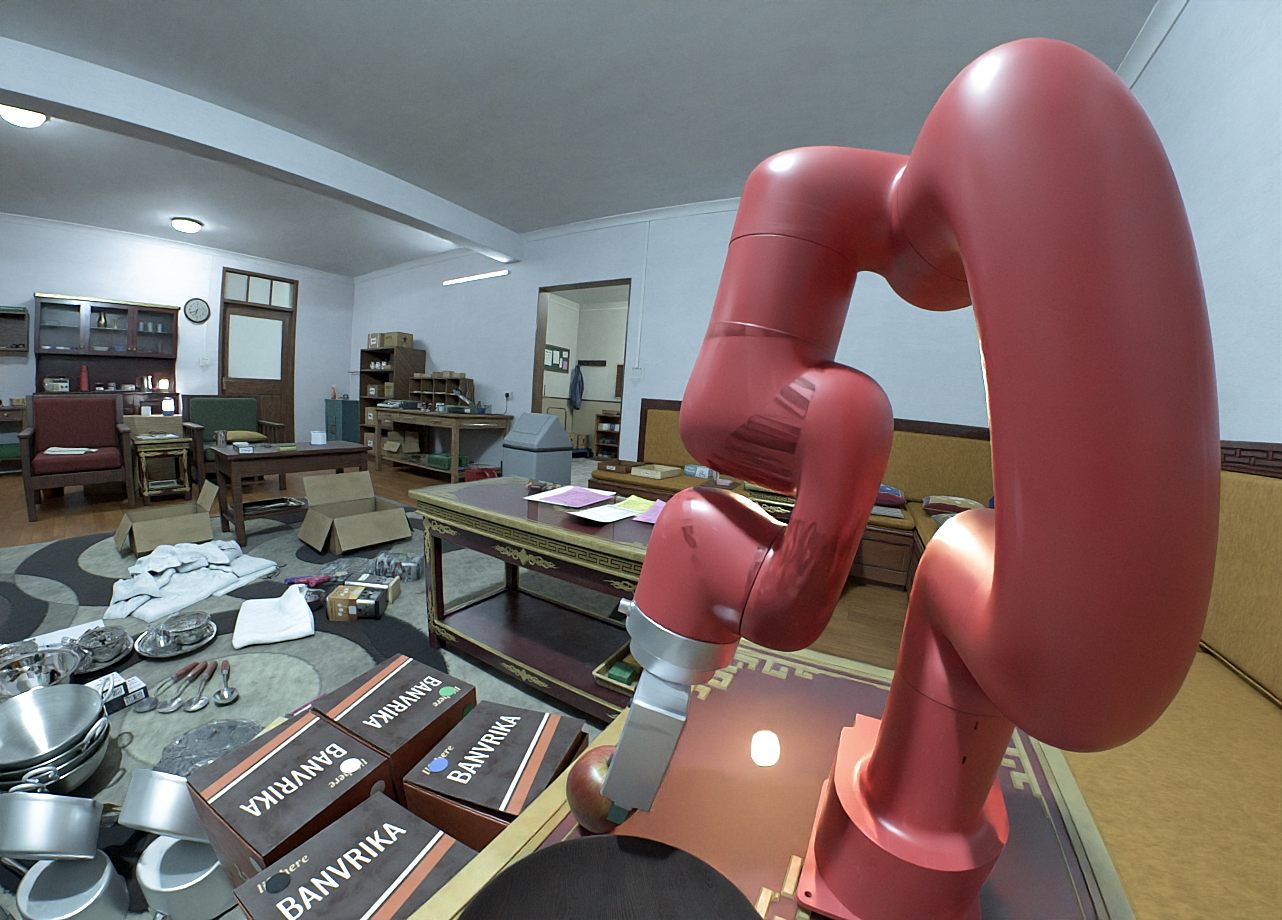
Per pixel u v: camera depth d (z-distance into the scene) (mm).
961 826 213
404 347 4988
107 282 3266
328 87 1884
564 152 2754
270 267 4919
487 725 591
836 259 211
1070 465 107
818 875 256
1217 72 761
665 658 250
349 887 311
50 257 2692
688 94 2092
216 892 474
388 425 5169
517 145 2661
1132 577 100
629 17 1568
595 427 7178
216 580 1563
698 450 252
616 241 3887
